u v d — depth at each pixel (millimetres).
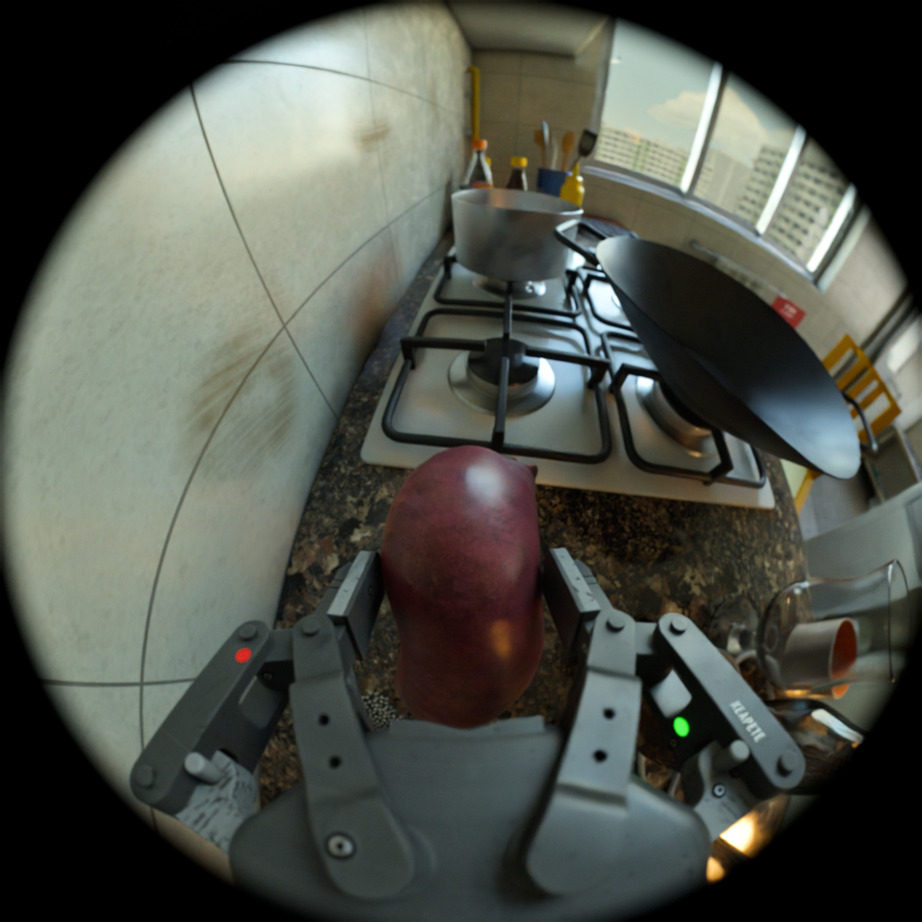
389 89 133
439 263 448
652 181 623
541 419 267
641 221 725
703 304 250
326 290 205
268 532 183
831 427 135
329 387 250
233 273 106
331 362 244
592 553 214
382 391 291
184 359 94
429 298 371
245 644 51
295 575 202
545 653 179
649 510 230
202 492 119
